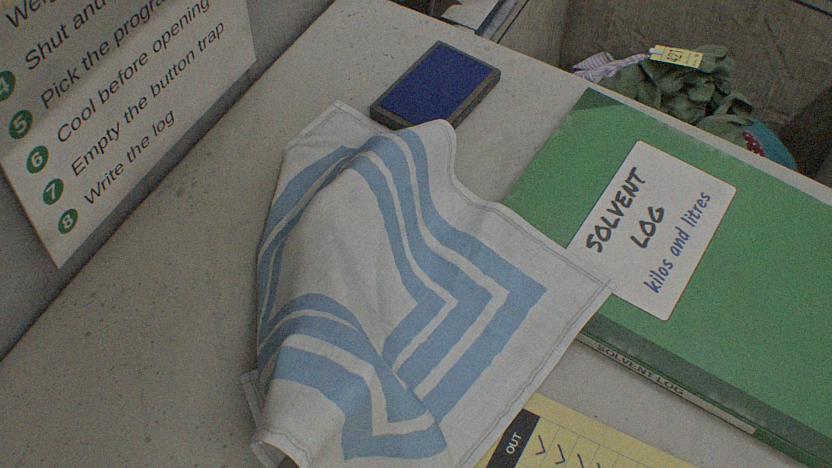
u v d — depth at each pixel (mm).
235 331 611
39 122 525
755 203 665
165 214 668
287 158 689
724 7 1259
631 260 633
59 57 516
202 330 611
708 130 1046
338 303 496
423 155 648
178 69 634
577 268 627
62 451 556
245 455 559
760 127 1338
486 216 654
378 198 609
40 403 575
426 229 650
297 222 630
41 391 580
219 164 697
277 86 747
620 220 653
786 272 628
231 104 744
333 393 443
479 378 590
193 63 648
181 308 621
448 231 654
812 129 1338
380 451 493
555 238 643
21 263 582
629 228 649
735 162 688
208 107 692
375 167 614
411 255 633
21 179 531
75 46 525
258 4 712
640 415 578
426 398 576
